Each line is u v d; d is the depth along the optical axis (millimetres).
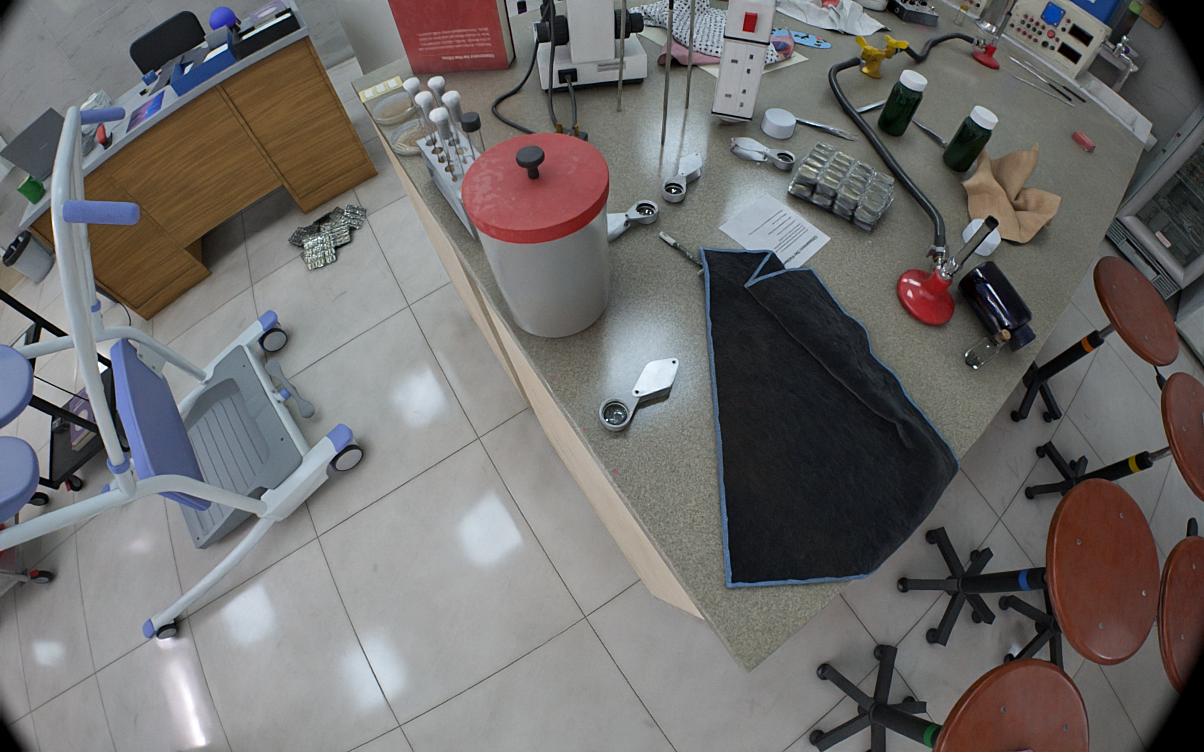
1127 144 668
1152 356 707
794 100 677
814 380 438
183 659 1019
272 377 1472
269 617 1094
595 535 1181
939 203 556
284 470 1164
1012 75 772
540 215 336
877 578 1062
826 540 367
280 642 1061
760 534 375
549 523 1203
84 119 634
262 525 1136
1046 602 900
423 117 707
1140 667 761
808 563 359
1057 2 713
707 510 392
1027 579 714
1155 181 1178
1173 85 1070
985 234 364
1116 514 556
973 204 548
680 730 938
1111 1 1029
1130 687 742
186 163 1347
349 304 1596
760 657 331
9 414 642
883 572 1067
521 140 383
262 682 1004
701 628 1052
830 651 990
